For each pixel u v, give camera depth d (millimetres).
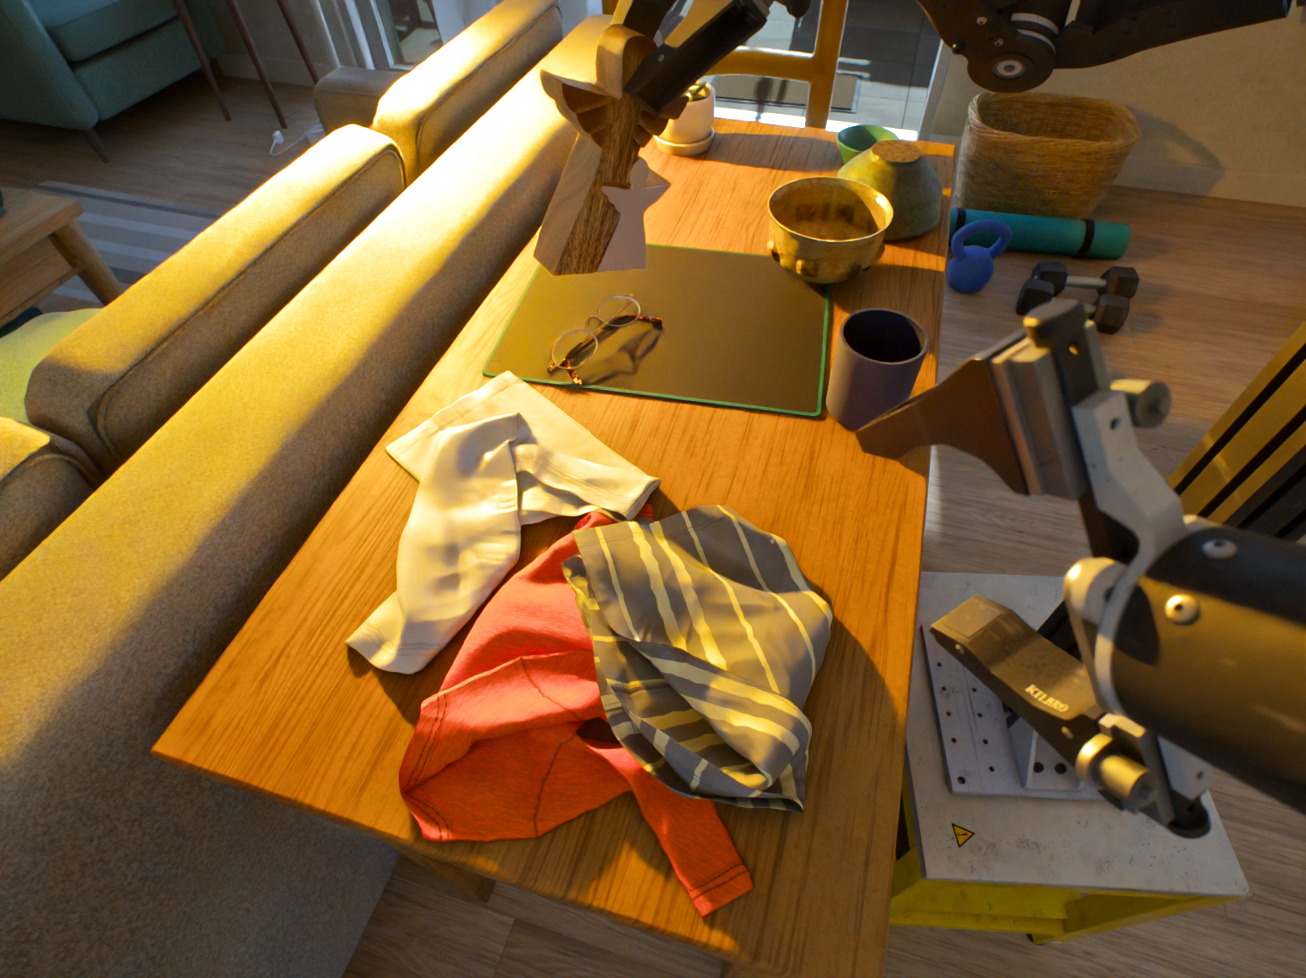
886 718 504
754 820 462
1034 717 249
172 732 501
